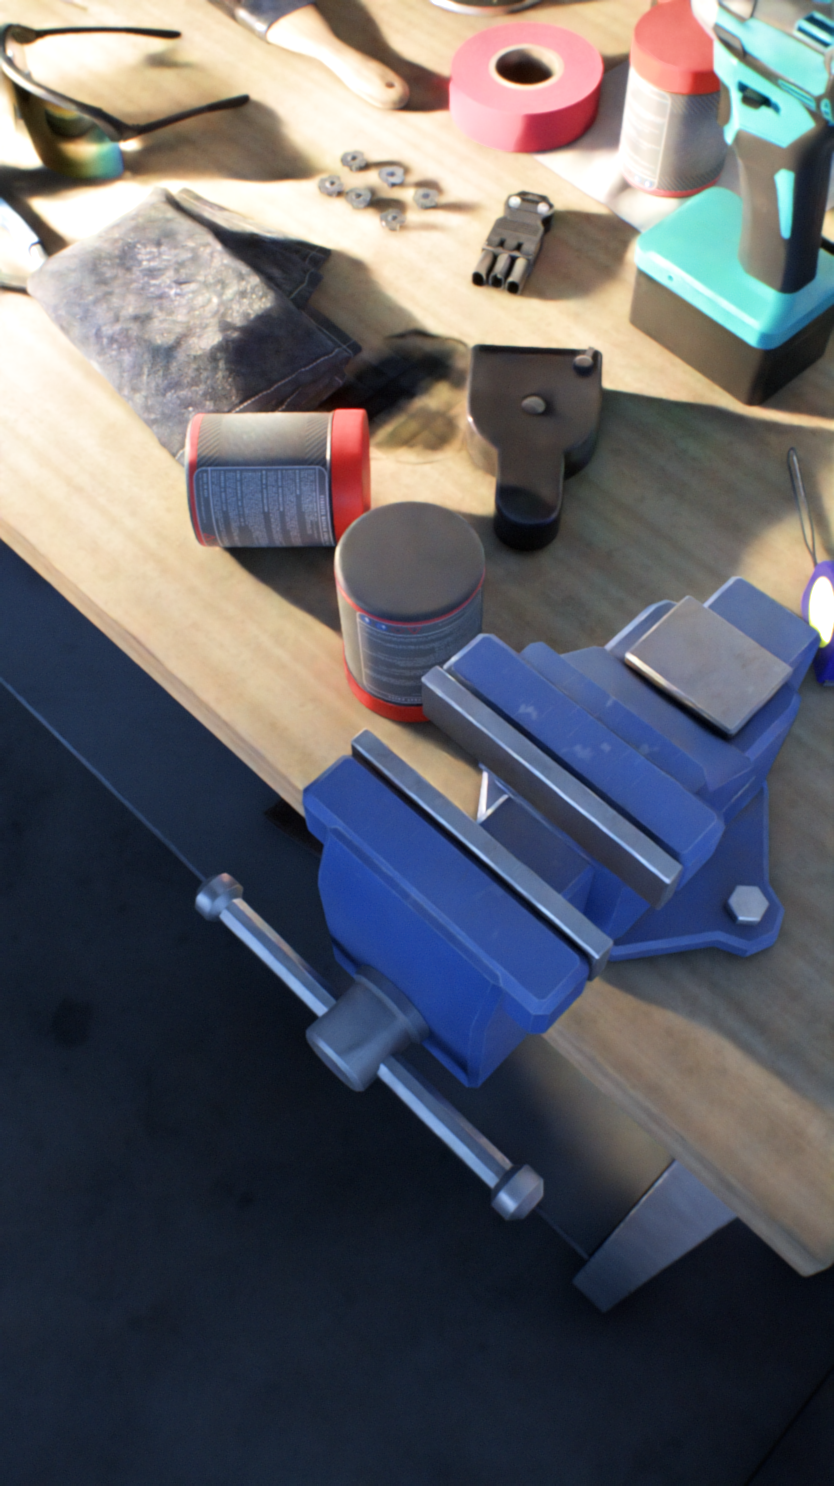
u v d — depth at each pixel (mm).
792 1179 552
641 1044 582
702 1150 559
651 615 577
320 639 694
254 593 709
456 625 602
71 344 806
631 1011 590
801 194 671
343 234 852
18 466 757
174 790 1413
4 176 887
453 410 773
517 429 728
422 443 761
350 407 776
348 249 845
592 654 554
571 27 961
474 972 439
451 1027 482
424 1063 1260
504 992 439
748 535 724
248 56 950
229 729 675
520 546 716
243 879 1359
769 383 758
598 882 531
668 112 806
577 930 439
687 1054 580
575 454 728
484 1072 522
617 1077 576
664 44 790
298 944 1323
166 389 759
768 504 734
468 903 447
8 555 1576
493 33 909
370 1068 501
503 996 444
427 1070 1257
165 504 741
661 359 792
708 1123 565
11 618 1530
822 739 658
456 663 495
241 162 890
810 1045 581
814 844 630
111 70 944
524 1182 477
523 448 722
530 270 826
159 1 986
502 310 815
